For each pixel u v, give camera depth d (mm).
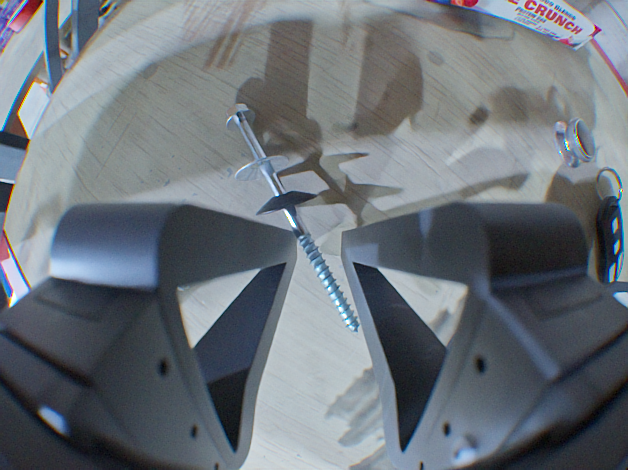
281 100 108
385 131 107
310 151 108
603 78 98
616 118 99
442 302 106
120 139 111
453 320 106
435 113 106
